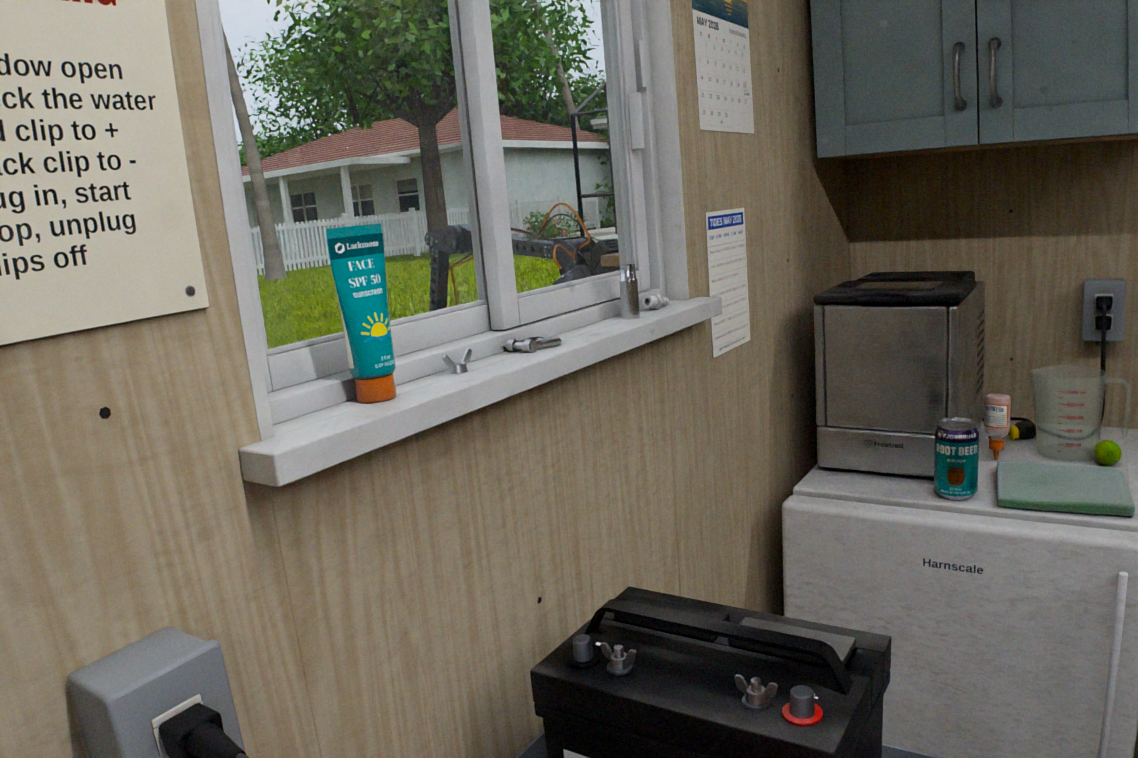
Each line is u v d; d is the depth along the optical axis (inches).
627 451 39.99
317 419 24.51
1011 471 52.50
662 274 44.60
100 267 18.46
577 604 36.82
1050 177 62.08
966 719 49.82
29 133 16.93
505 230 33.59
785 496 60.09
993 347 67.20
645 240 43.50
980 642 48.35
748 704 24.14
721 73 47.29
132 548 19.57
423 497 28.22
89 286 18.27
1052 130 52.06
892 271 70.34
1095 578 44.03
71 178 17.77
